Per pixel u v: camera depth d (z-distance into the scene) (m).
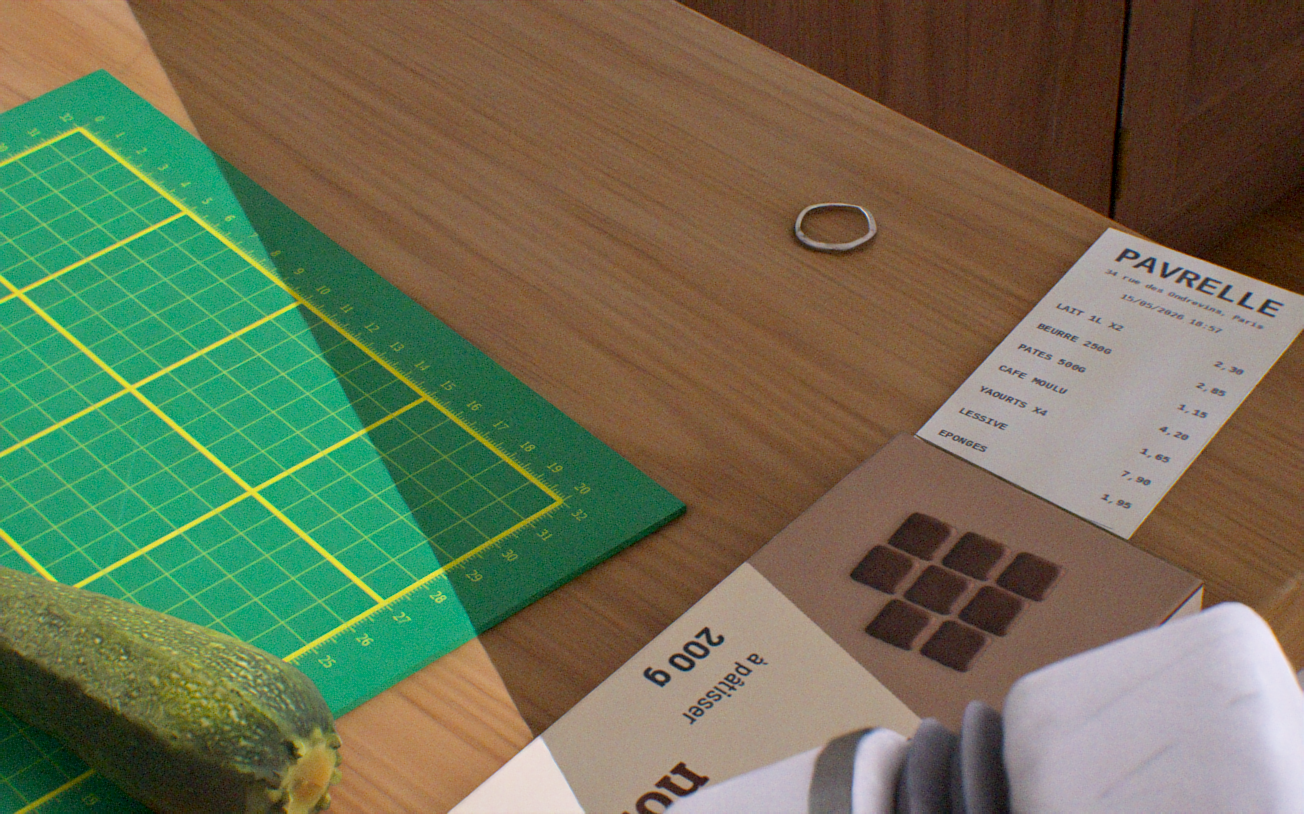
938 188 0.819
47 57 0.878
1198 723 0.197
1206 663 0.202
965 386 0.756
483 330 0.780
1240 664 0.201
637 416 0.753
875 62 1.725
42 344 0.777
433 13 0.889
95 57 0.877
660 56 0.869
